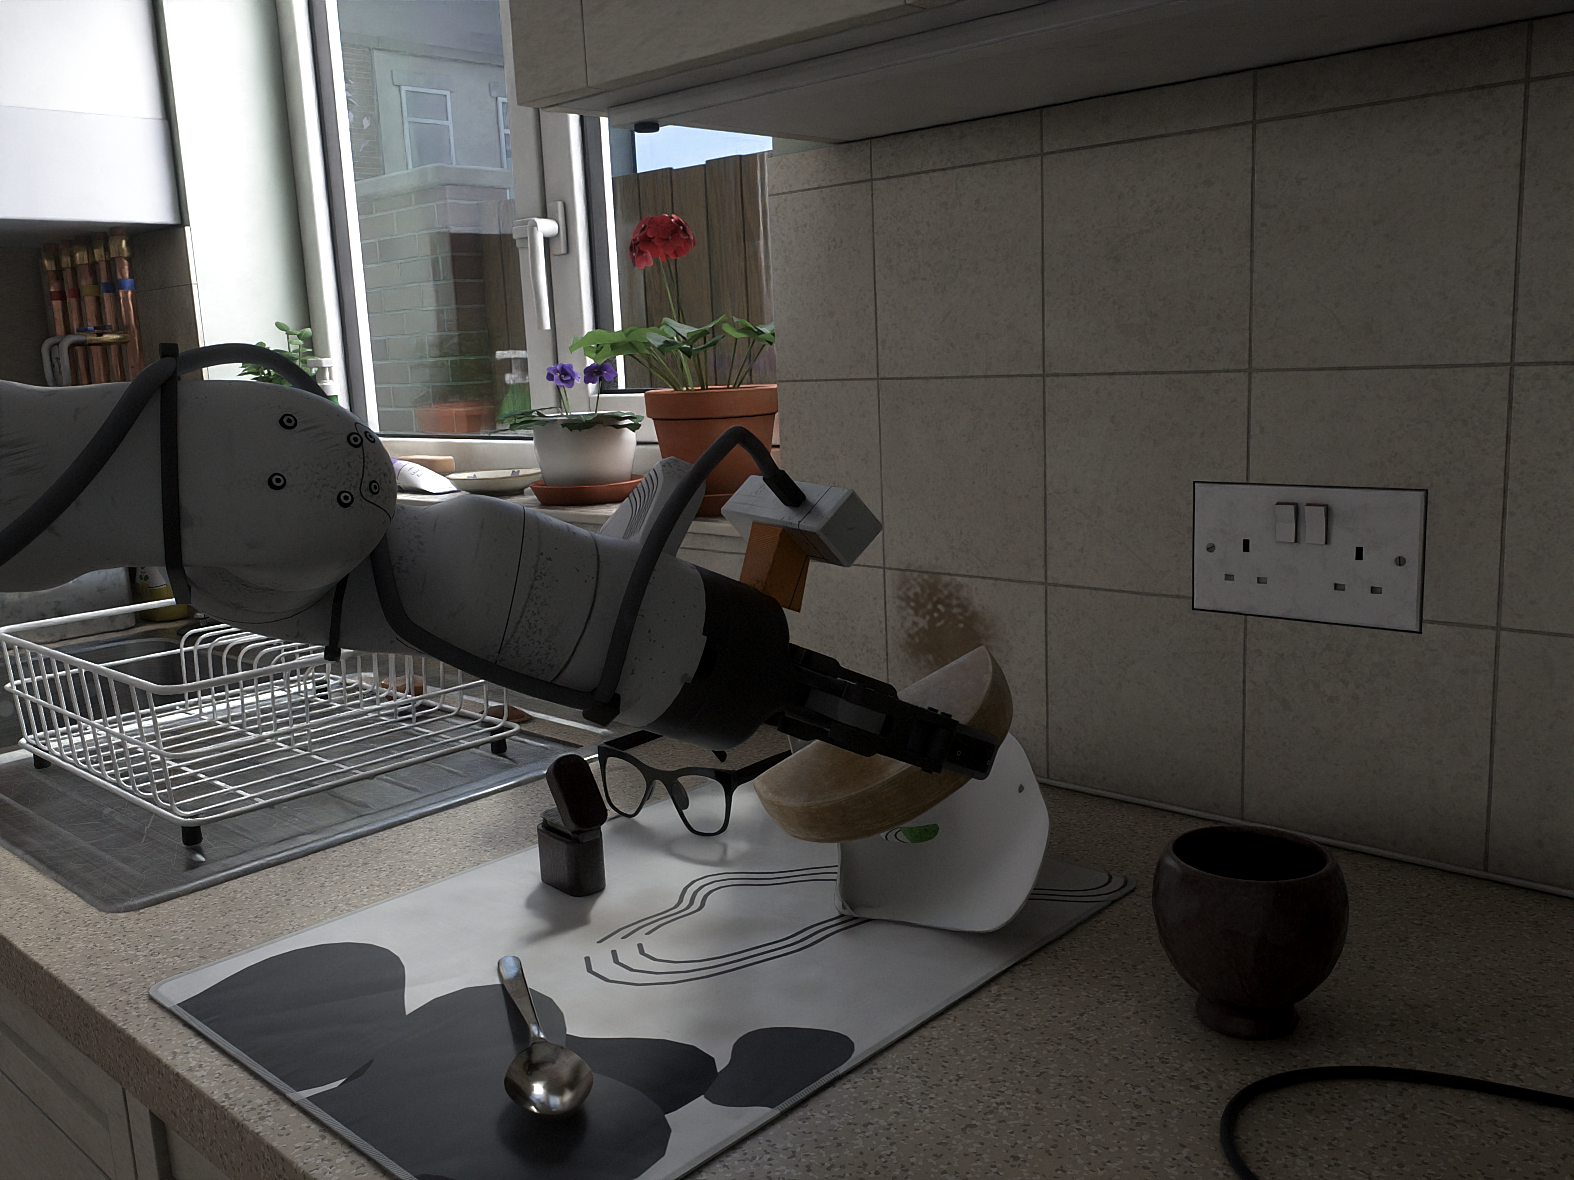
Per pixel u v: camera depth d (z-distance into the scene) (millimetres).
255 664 1163
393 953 771
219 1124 627
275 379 1792
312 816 1032
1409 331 787
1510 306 748
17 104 1697
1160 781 949
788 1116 593
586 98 822
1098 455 940
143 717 1330
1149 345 900
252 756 1112
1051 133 924
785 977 719
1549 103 720
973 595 1033
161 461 433
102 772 1055
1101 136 899
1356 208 796
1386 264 789
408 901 845
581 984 722
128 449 432
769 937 769
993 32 656
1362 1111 577
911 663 1087
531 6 812
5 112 1688
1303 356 831
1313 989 624
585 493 1386
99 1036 728
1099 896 803
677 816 976
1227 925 609
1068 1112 586
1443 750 813
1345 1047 628
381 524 474
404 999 715
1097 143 902
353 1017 698
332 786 1027
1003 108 928
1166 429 902
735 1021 675
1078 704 985
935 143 989
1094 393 934
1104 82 849
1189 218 867
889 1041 649
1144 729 950
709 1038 659
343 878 894
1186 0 593
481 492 1514
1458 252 762
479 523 508
